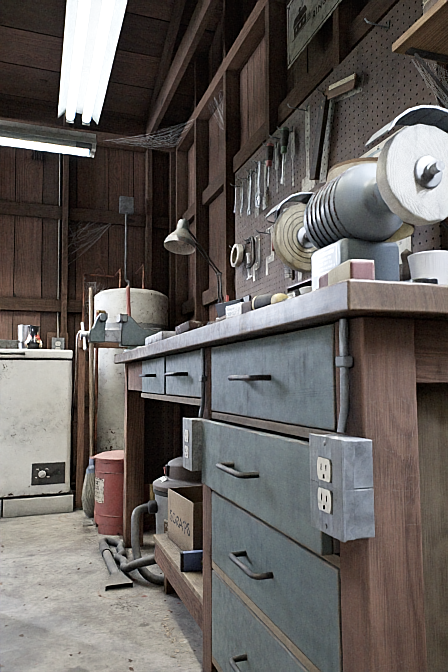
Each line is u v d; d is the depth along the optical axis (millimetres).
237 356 1168
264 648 1005
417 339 771
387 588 710
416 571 726
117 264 4161
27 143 3124
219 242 3490
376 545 710
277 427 974
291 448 859
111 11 2014
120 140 4143
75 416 3985
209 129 3745
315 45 2331
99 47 2216
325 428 810
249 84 3054
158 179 4312
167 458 2699
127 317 2424
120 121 4225
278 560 955
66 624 1738
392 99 1603
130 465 2539
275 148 2381
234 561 1048
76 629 1702
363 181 948
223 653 1214
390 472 724
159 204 4301
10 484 3102
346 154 1832
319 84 2215
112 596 1955
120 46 3682
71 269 4049
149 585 2055
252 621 1061
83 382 3360
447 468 820
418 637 720
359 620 720
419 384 815
